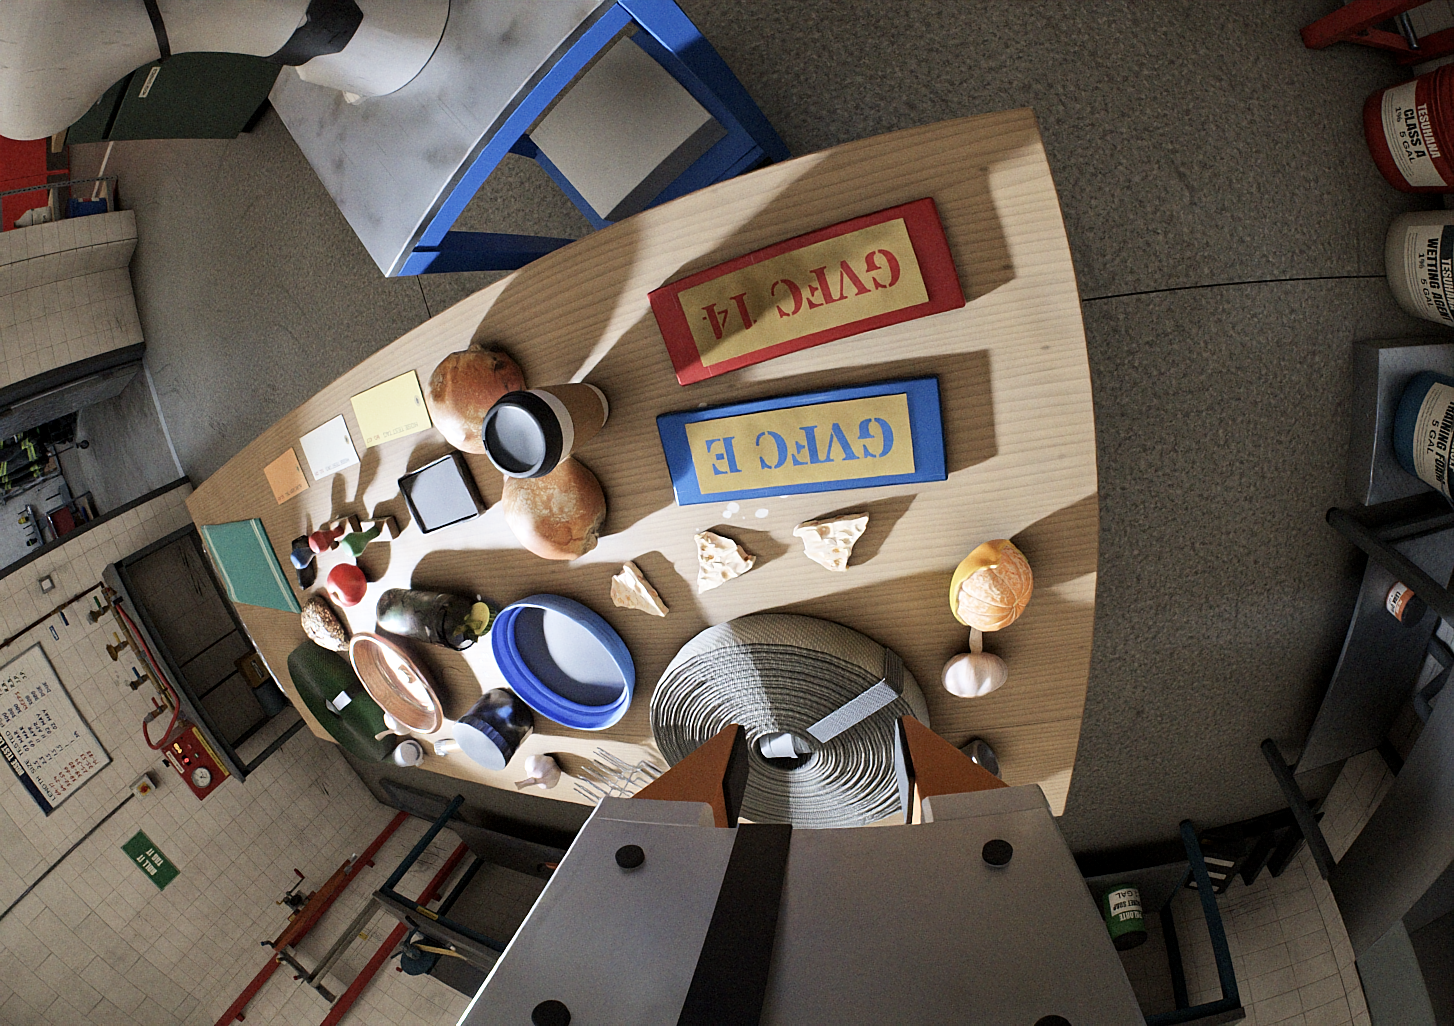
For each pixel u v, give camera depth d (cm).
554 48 31.3
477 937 174.4
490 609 58.2
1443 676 46.0
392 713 76.0
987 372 33.4
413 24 29.7
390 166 39.8
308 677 83.7
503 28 31.2
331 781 312.0
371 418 54.2
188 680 232.7
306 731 304.8
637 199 83.5
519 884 253.1
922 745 13.8
